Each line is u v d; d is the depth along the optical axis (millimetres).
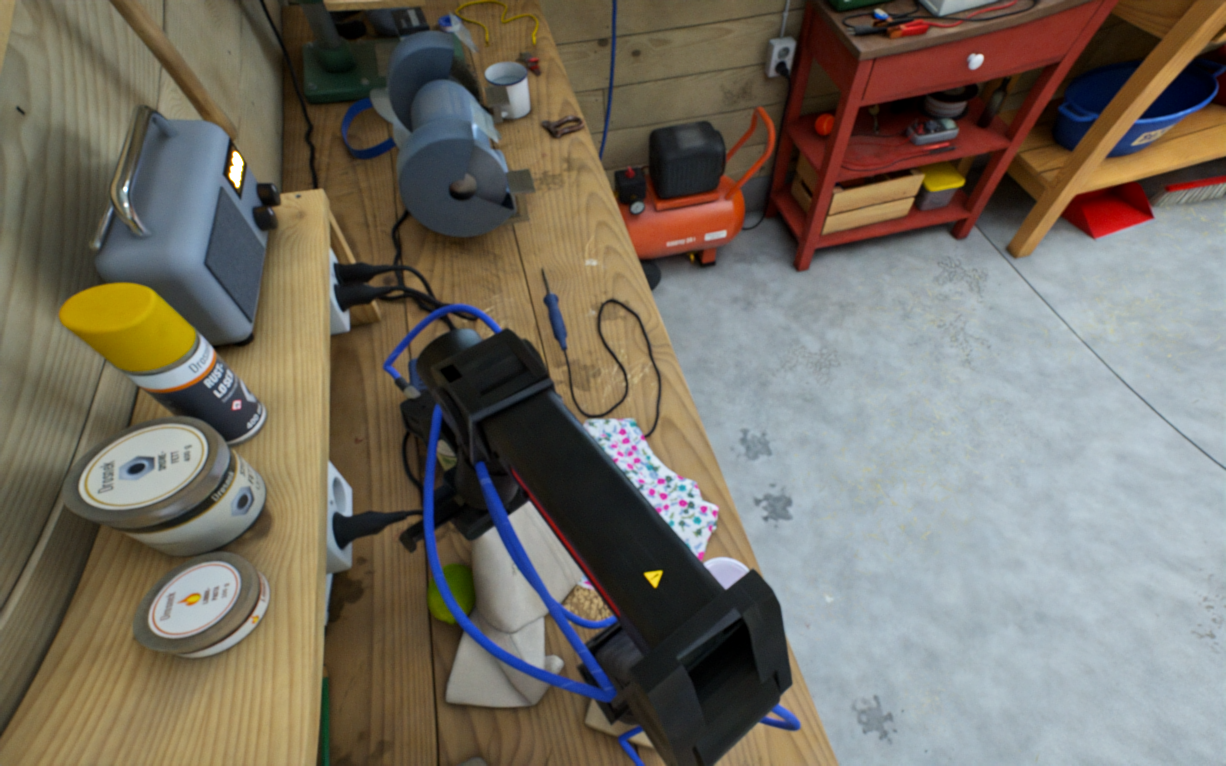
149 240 614
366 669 745
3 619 521
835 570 1735
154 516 510
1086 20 1901
